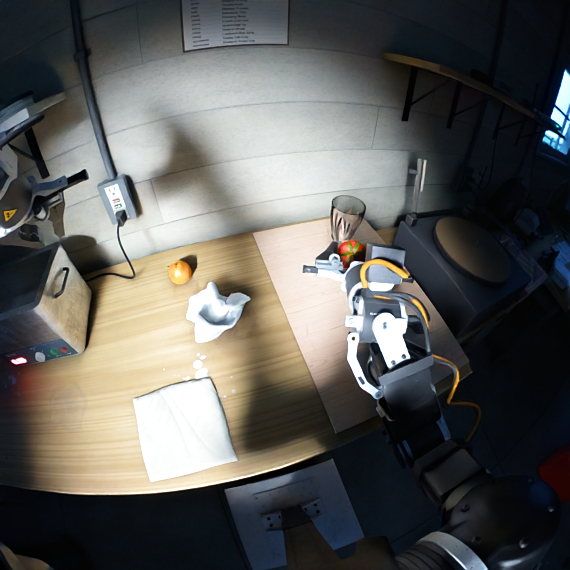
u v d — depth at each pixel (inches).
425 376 10.54
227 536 32.24
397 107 23.26
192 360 19.70
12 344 14.39
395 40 16.68
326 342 20.87
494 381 50.89
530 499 3.55
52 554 15.84
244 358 20.02
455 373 10.61
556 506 2.63
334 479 26.60
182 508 35.16
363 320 11.12
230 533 32.73
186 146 20.76
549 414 41.18
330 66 18.38
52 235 20.81
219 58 15.54
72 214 20.48
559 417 39.56
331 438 16.06
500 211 33.97
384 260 10.28
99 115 15.21
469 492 5.69
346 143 25.56
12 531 18.02
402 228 28.88
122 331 20.99
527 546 2.16
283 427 16.62
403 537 30.52
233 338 21.12
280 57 16.82
